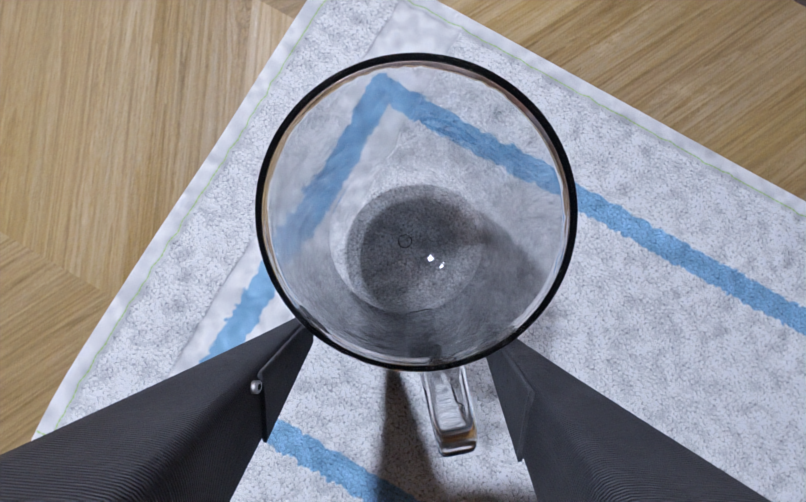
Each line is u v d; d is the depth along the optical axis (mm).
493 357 93
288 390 83
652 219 182
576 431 53
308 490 166
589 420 55
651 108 192
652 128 187
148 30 190
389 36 189
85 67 188
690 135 191
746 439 173
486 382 173
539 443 62
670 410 173
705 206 183
